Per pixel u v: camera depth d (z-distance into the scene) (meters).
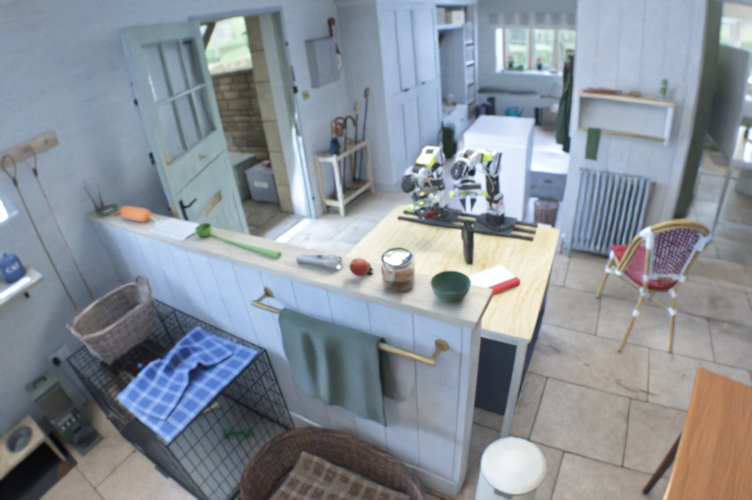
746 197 3.752
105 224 2.033
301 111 3.686
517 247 1.959
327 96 3.966
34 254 1.924
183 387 1.547
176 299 2.057
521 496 1.336
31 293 1.938
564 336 2.432
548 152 5.334
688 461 0.936
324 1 3.581
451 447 1.480
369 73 3.993
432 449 1.552
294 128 3.727
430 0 4.479
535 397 2.079
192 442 1.967
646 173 2.624
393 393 1.398
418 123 4.864
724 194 2.836
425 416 1.453
